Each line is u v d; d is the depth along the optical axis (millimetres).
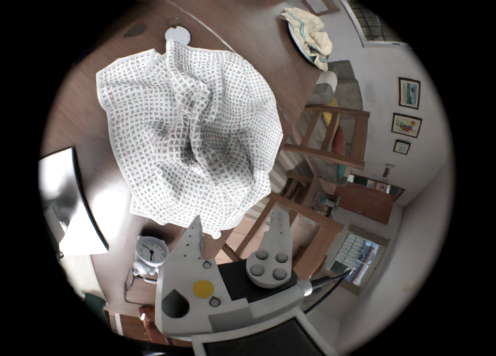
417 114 491
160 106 132
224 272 51
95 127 83
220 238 259
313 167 2112
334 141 1369
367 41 397
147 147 139
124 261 132
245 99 206
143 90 100
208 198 199
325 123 1115
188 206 171
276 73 238
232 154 179
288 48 237
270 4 144
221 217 199
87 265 68
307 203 1299
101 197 106
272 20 176
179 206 162
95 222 98
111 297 89
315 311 1892
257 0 122
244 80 178
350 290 1781
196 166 159
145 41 77
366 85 878
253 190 234
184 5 66
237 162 173
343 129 1430
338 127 1510
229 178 159
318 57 262
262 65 211
